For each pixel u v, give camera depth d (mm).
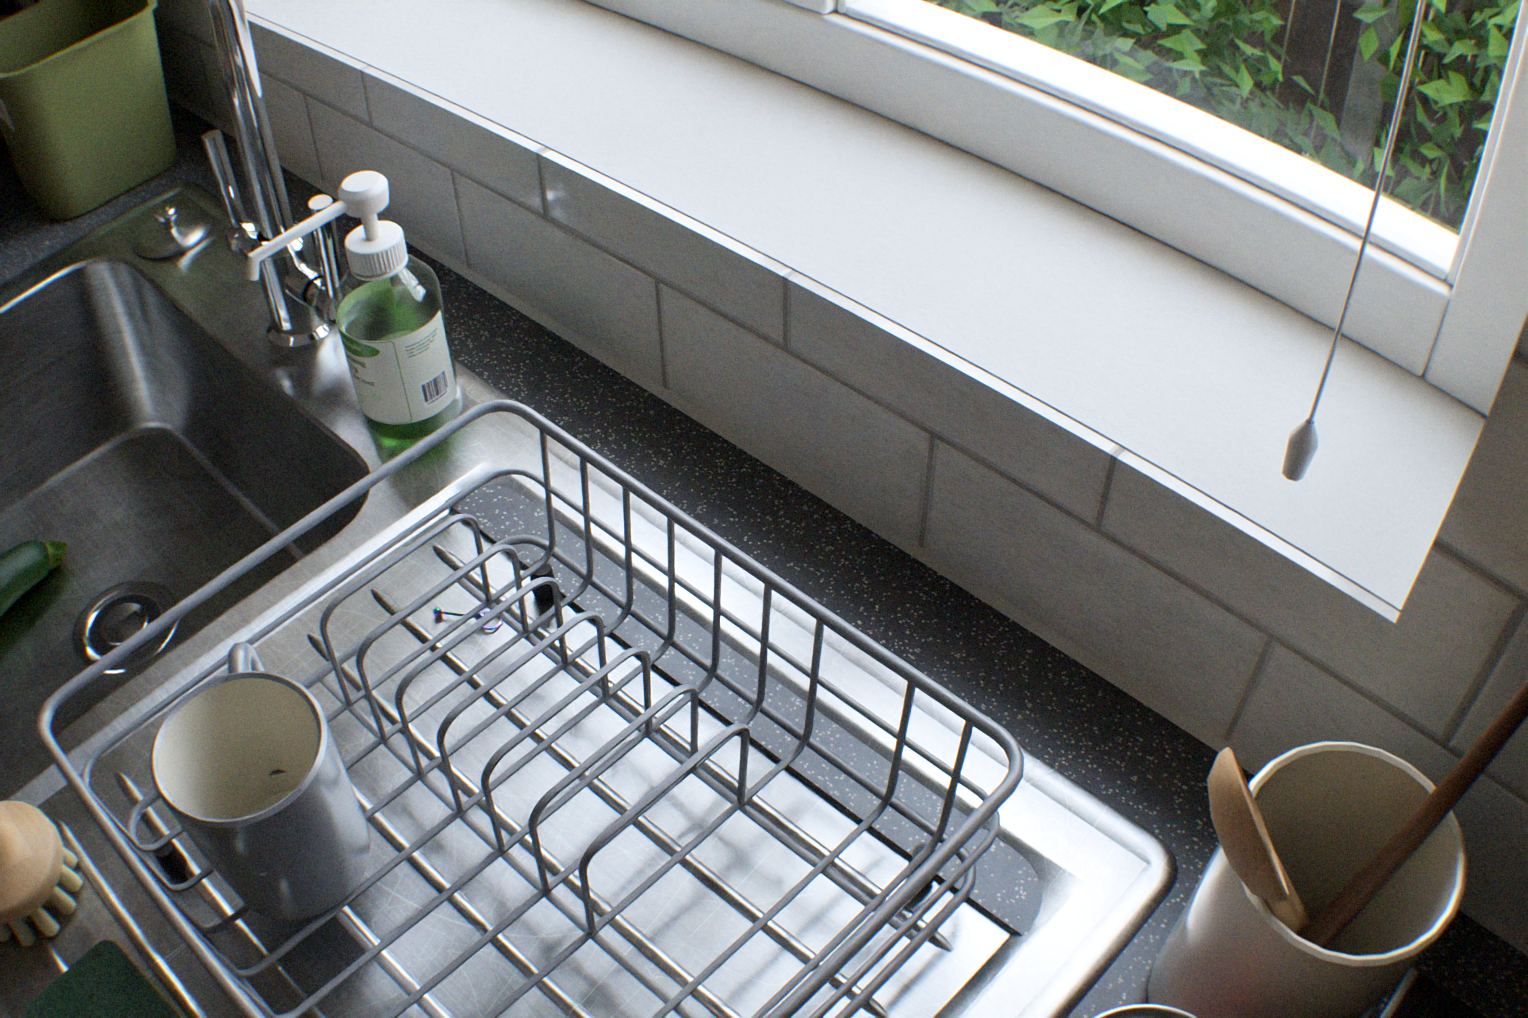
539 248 849
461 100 839
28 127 945
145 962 570
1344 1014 446
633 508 768
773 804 638
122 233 999
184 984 563
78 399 1031
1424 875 469
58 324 985
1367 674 549
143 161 1043
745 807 610
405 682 569
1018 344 650
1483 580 475
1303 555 551
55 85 933
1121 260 701
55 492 1035
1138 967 565
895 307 671
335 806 537
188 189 1038
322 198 765
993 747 648
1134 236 717
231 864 520
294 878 535
